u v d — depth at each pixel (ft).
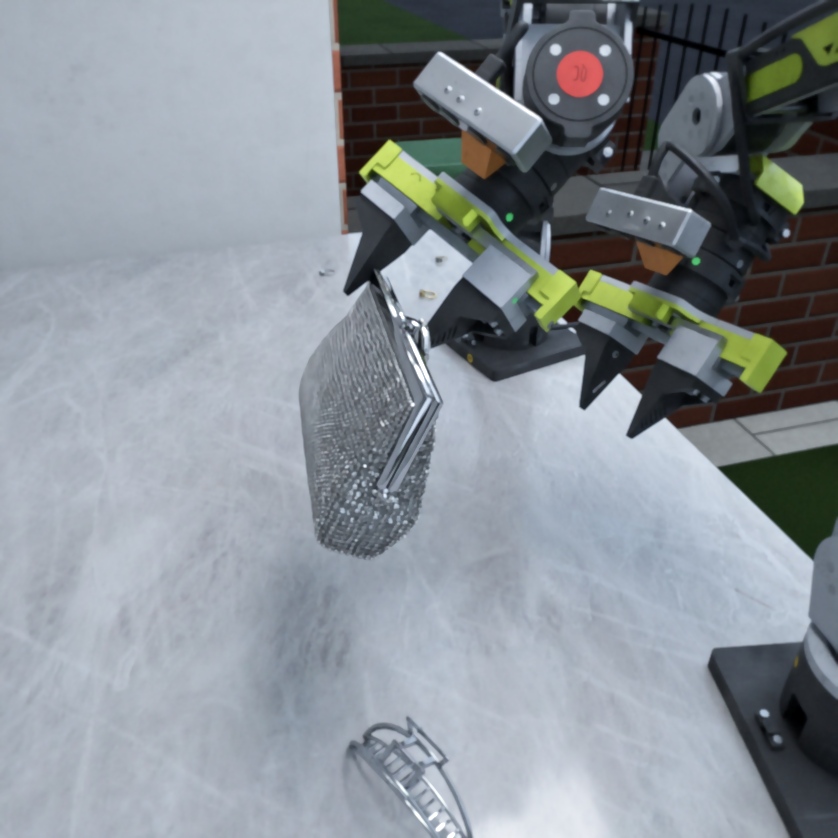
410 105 11.923
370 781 1.649
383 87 11.670
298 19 4.016
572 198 5.952
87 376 3.023
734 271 1.838
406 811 1.595
